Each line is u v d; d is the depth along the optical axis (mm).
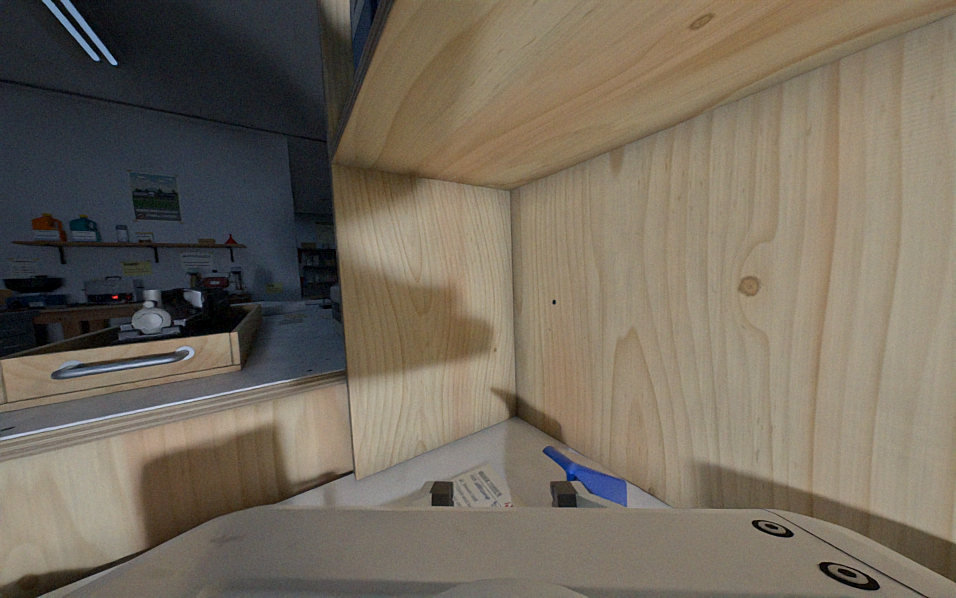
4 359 288
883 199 192
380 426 392
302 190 5419
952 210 173
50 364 304
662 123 281
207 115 2879
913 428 189
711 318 275
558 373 441
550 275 439
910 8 161
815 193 216
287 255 3482
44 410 290
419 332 416
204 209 3058
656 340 319
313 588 68
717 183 264
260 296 3357
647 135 305
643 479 343
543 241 445
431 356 429
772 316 241
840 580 62
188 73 2297
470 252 458
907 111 182
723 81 219
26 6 1598
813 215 218
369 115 245
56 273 2549
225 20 1848
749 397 257
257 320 711
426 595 65
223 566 74
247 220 3259
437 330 432
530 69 197
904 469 194
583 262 388
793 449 237
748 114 243
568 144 319
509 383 516
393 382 399
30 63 2127
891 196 189
